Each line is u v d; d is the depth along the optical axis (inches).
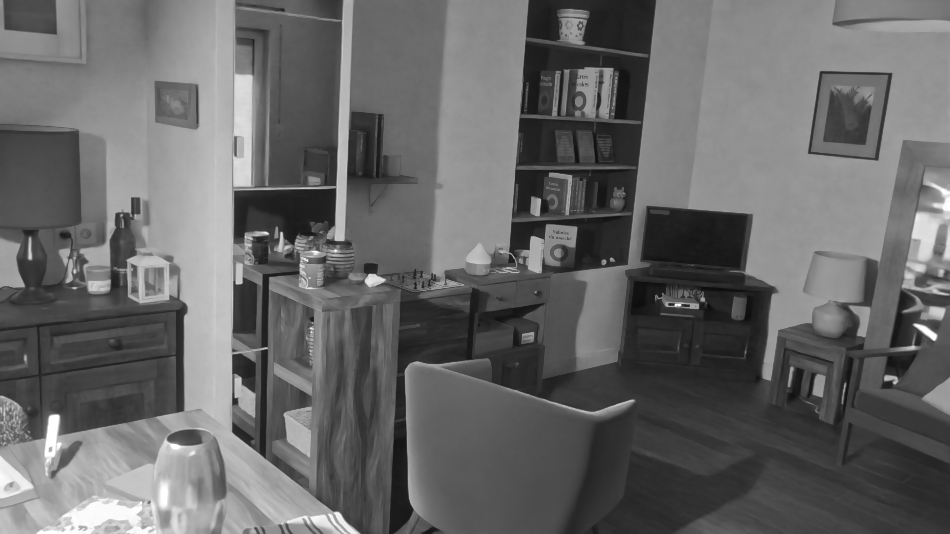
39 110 115.88
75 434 78.73
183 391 123.41
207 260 112.81
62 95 117.40
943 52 171.58
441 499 108.08
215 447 56.21
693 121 215.60
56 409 107.77
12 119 113.94
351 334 109.71
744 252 210.09
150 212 127.59
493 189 174.62
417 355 148.57
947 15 107.10
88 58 118.65
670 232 206.69
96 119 120.97
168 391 118.60
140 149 125.88
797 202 198.31
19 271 109.65
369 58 148.77
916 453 167.11
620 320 212.17
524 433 101.72
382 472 118.10
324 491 111.89
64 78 117.14
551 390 188.93
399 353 145.77
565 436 103.01
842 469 156.85
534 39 174.39
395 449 151.85
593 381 197.16
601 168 196.42
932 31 121.19
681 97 210.29
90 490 68.40
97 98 120.49
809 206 196.14
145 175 127.13
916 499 146.33
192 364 119.90
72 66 117.50
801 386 196.58
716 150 213.74
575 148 202.07
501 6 166.20
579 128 201.59
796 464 157.66
